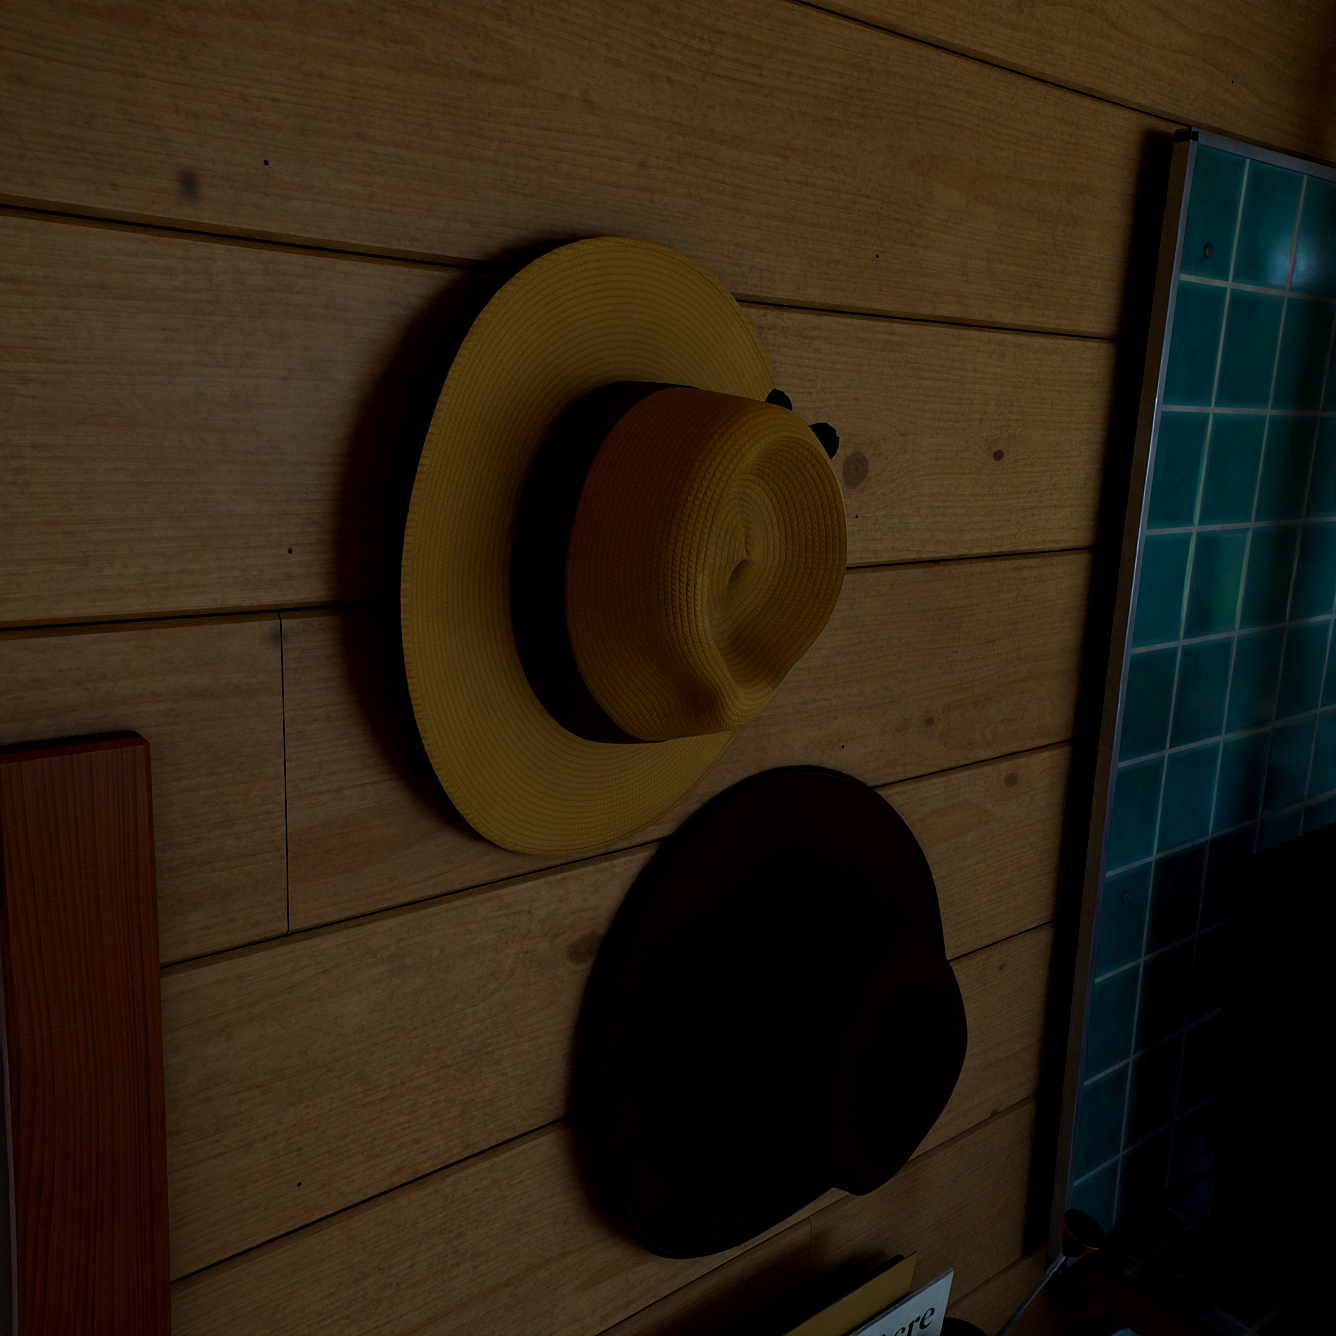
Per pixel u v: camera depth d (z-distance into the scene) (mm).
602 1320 810
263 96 538
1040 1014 1100
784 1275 927
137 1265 578
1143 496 984
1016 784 1012
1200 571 1065
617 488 584
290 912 613
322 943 629
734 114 702
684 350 689
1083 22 884
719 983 780
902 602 876
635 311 655
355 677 612
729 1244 871
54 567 517
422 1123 689
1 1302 561
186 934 582
